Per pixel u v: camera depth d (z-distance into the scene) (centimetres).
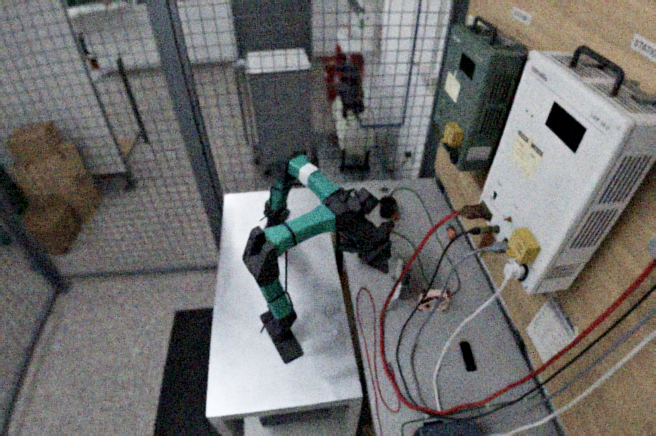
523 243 73.5
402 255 139.1
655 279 60.6
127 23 430.8
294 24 460.0
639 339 64.4
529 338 103.1
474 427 84.4
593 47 70.4
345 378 108.5
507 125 81.7
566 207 64.5
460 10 132.9
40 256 198.8
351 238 118.5
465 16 134.6
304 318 123.4
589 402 78.2
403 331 115.9
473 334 114.9
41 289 220.5
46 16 199.2
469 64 98.5
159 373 184.2
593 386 71.4
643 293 63.5
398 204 160.5
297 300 128.6
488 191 93.0
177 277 230.0
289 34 468.1
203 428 164.8
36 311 208.3
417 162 215.2
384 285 128.9
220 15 441.1
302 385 106.9
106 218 269.4
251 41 468.6
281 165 117.9
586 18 70.9
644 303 63.2
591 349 78.0
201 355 191.9
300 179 117.6
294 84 261.5
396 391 100.6
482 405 98.6
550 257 70.5
